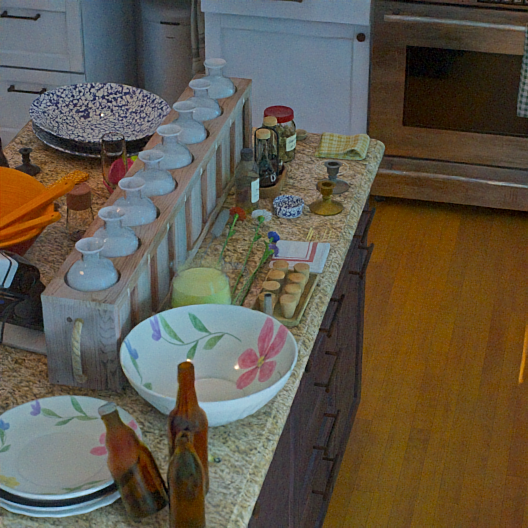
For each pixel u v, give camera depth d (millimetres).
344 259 3174
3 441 2512
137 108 3712
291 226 3258
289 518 3094
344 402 3767
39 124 3551
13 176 3180
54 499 2394
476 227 5145
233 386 2696
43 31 5247
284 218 3291
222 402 2470
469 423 4134
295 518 3137
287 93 5139
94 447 2515
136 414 2639
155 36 5353
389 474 3933
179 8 5291
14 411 2559
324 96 5111
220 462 2516
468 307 4678
